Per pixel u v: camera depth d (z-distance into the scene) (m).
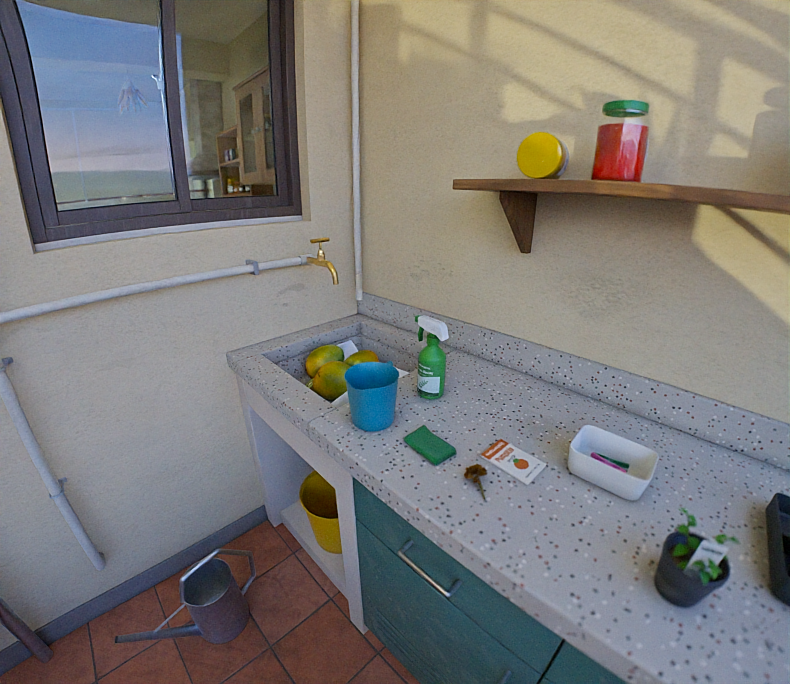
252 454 1.343
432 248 1.186
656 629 0.374
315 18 1.033
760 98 0.514
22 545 0.811
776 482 0.580
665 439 0.731
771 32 0.476
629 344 0.819
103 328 0.877
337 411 0.850
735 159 0.572
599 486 0.612
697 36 0.548
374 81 1.161
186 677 0.882
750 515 0.518
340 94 1.191
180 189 0.979
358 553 0.875
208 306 1.081
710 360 0.697
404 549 0.647
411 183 1.174
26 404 0.771
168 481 1.122
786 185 0.525
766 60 0.491
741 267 0.615
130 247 0.876
